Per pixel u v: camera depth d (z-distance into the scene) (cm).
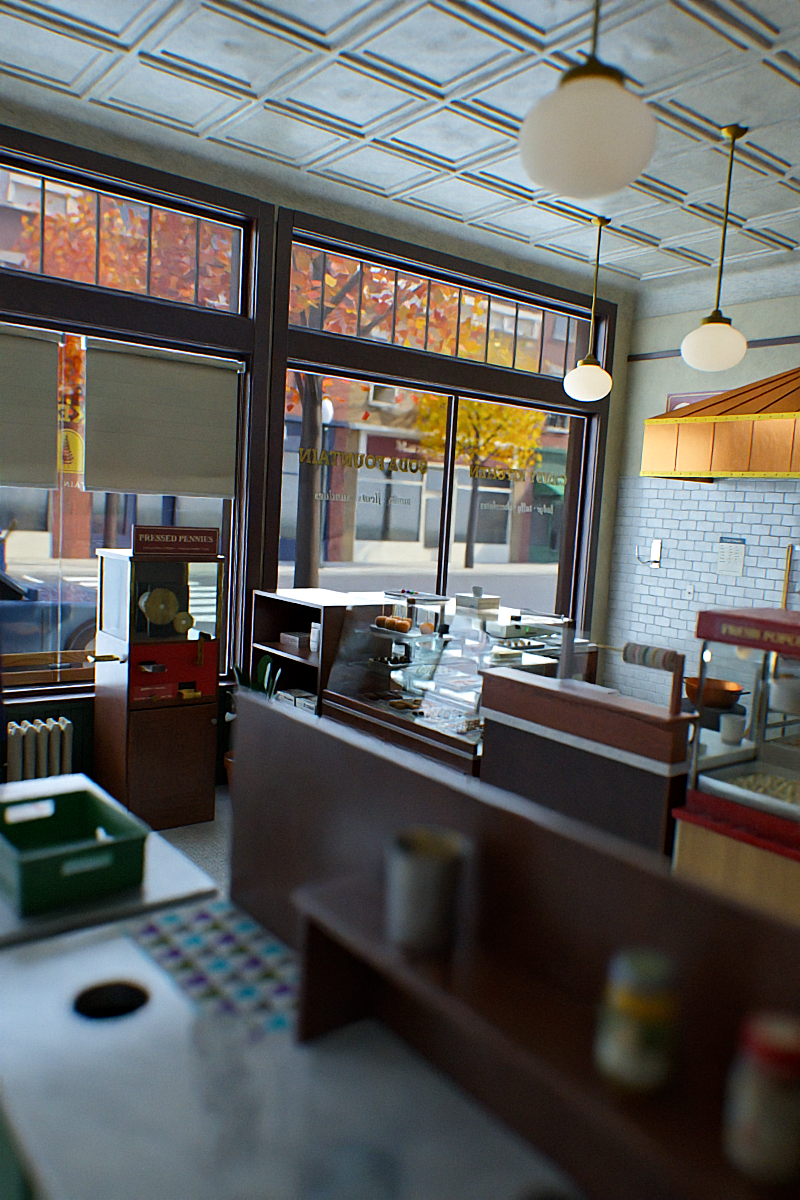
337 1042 139.9
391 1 330.1
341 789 151.5
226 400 522.4
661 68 367.9
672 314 693.8
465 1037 127.9
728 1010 94.5
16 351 449.4
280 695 544.8
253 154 481.9
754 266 626.3
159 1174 110.7
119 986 154.1
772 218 537.7
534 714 355.7
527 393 660.3
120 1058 132.8
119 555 444.4
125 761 447.7
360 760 146.8
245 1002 149.3
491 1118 124.0
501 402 658.4
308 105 421.9
